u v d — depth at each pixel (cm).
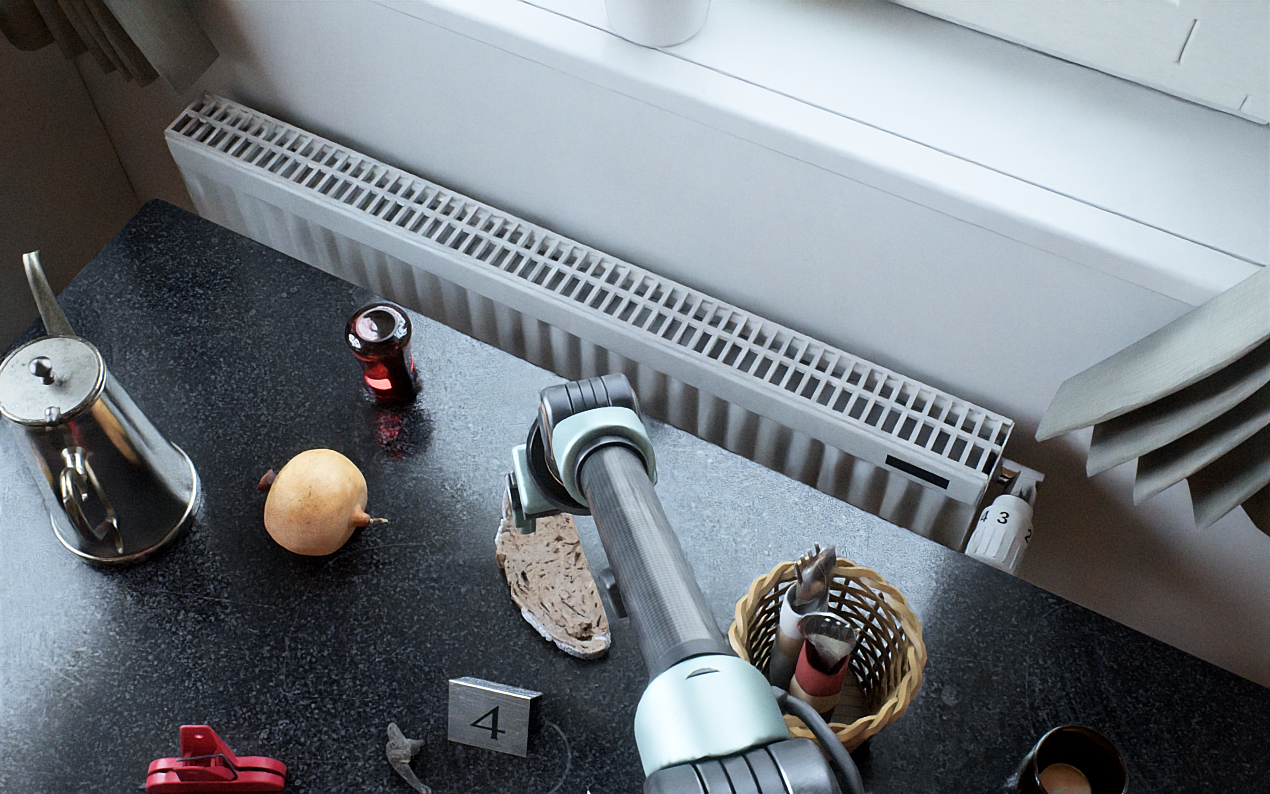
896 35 114.1
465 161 140.3
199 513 114.6
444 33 126.1
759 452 135.6
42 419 97.4
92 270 129.6
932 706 104.2
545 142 131.2
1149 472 111.2
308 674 106.4
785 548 112.0
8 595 110.5
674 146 122.3
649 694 48.2
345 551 112.4
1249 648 137.7
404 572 111.2
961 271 116.4
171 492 110.8
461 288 139.8
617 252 139.3
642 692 105.2
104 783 101.7
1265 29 99.2
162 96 160.8
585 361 138.4
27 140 162.5
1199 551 129.7
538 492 79.9
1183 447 107.6
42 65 160.0
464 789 101.1
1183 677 105.3
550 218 140.6
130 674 106.6
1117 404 104.4
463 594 110.0
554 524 111.8
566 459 65.8
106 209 180.2
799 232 122.9
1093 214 102.7
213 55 141.4
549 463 75.8
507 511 113.0
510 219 137.7
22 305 172.9
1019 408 126.6
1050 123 108.1
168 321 126.0
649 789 44.2
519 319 139.0
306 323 125.7
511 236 136.9
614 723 103.8
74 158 171.0
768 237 125.6
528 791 101.0
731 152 119.2
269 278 128.7
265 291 127.8
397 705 104.9
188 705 105.1
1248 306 93.8
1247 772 101.0
